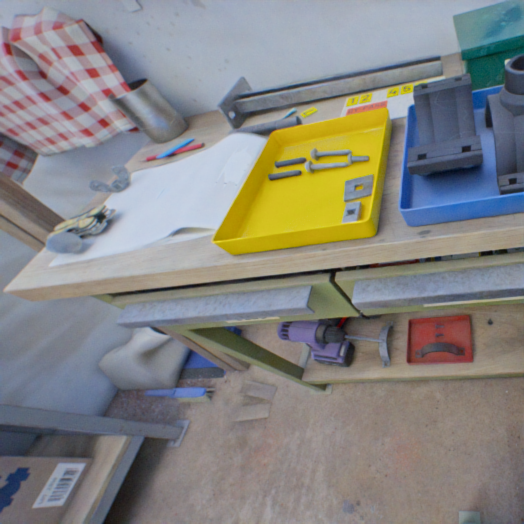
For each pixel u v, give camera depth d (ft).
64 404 3.795
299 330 2.616
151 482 3.487
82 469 3.011
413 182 1.190
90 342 4.108
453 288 1.204
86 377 4.029
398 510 2.843
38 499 2.703
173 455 3.616
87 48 1.761
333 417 3.471
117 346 4.405
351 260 1.135
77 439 3.288
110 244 1.417
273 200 1.330
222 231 1.159
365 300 1.265
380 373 3.053
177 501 3.308
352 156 1.333
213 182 1.410
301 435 3.431
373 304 1.285
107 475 2.984
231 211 1.214
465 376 2.945
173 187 1.578
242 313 1.386
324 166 1.348
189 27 1.838
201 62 1.998
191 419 3.838
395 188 1.209
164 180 1.683
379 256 1.110
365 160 1.337
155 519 3.250
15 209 2.133
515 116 0.989
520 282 1.156
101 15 1.796
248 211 1.300
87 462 3.053
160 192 1.603
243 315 1.404
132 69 2.041
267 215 1.274
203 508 3.212
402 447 3.142
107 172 2.777
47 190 2.976
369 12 1.762
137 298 1.556
